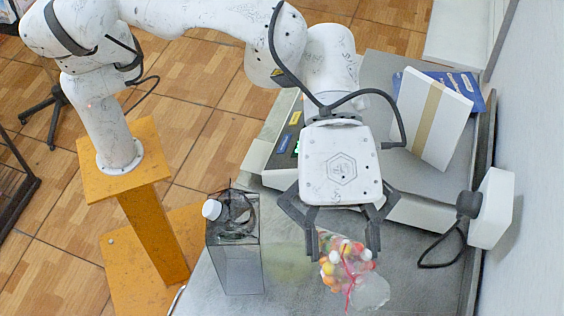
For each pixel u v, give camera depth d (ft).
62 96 7.082
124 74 3.147
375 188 1.901
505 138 2.885
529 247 1.897
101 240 5.960
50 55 2.213
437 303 2.622
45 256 5.843
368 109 3.023
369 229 1.904
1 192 5.978
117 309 5.393
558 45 2.128
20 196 6.166
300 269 2.766
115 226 6.138
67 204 6.342
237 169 6.697
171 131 7.133
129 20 2.046
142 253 5.856
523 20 3.054
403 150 2.821
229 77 7.830
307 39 2.067
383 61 3.301
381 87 3.143
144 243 4.710
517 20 3.264
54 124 6.920
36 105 7.150
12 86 7.841
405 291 2.674
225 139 7.029
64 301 5.471
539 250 1.763
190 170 6.691
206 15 1.840
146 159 3.875
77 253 5.884
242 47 8.296
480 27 4.322
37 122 7.292
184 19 1.902
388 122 2.956
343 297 2.661
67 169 6.711
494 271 2.335
